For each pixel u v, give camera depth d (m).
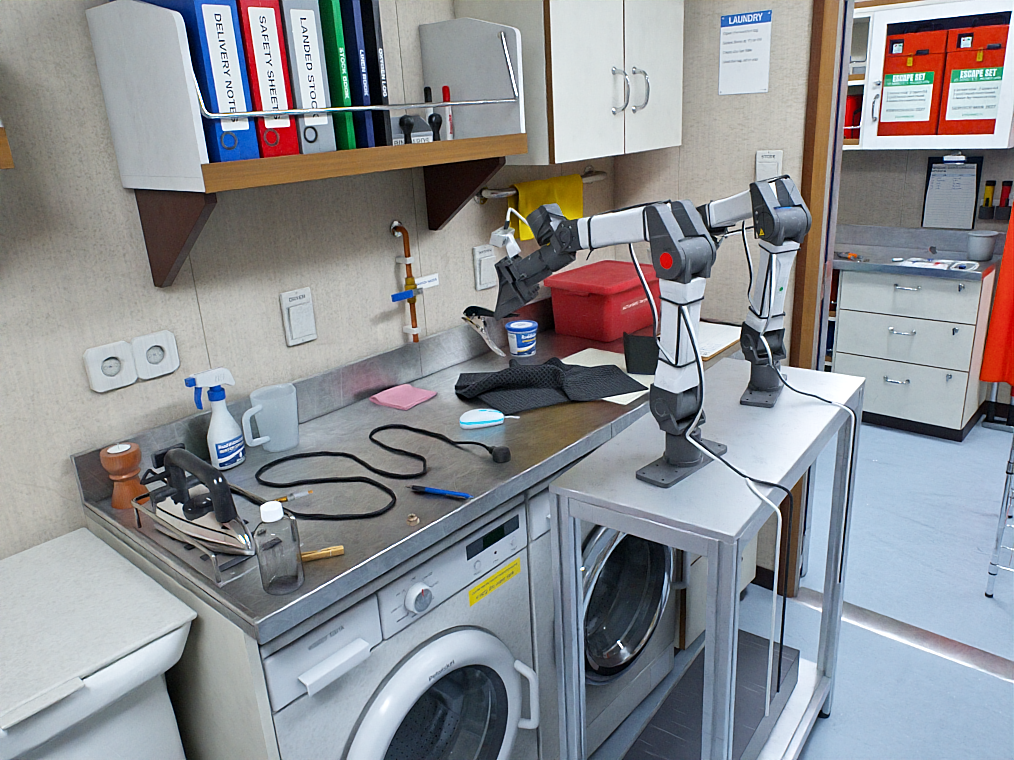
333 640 1.239
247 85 1.254
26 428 1.371
